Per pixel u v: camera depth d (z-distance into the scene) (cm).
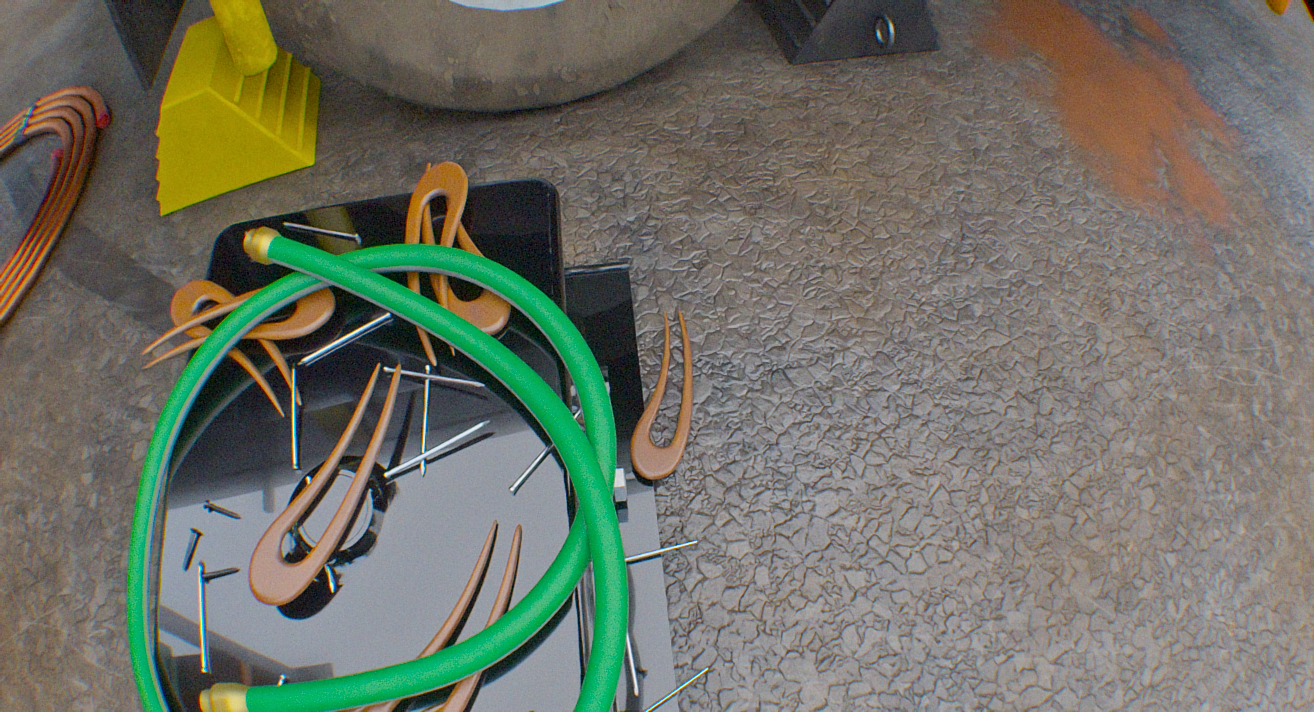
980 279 66.1
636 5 68.0
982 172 72.7
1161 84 82.7
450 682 33.2
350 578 37.6
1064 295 65.2
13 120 86.1
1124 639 49.2
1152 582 51.3
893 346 62.9
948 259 67.3
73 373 63.4
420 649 35.9
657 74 80.0
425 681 32.7
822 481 57.2
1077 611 50.9
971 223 69.4
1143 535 53.4
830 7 74.5
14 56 103.0
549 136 75.6
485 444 41.4
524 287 43.5
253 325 43.3
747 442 59.0
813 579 53.5
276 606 36.8
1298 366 60.5
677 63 80.9
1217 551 51.7
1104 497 55.3
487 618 36.7
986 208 70.3
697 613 52.6
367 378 43.5
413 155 75.0
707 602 53.0
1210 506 53.9
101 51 94.5
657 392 59.9
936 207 70.3
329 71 83.1
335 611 36.8
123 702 47.6
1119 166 73.8
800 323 64.1
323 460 41.0
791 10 80.2
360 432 41.8
